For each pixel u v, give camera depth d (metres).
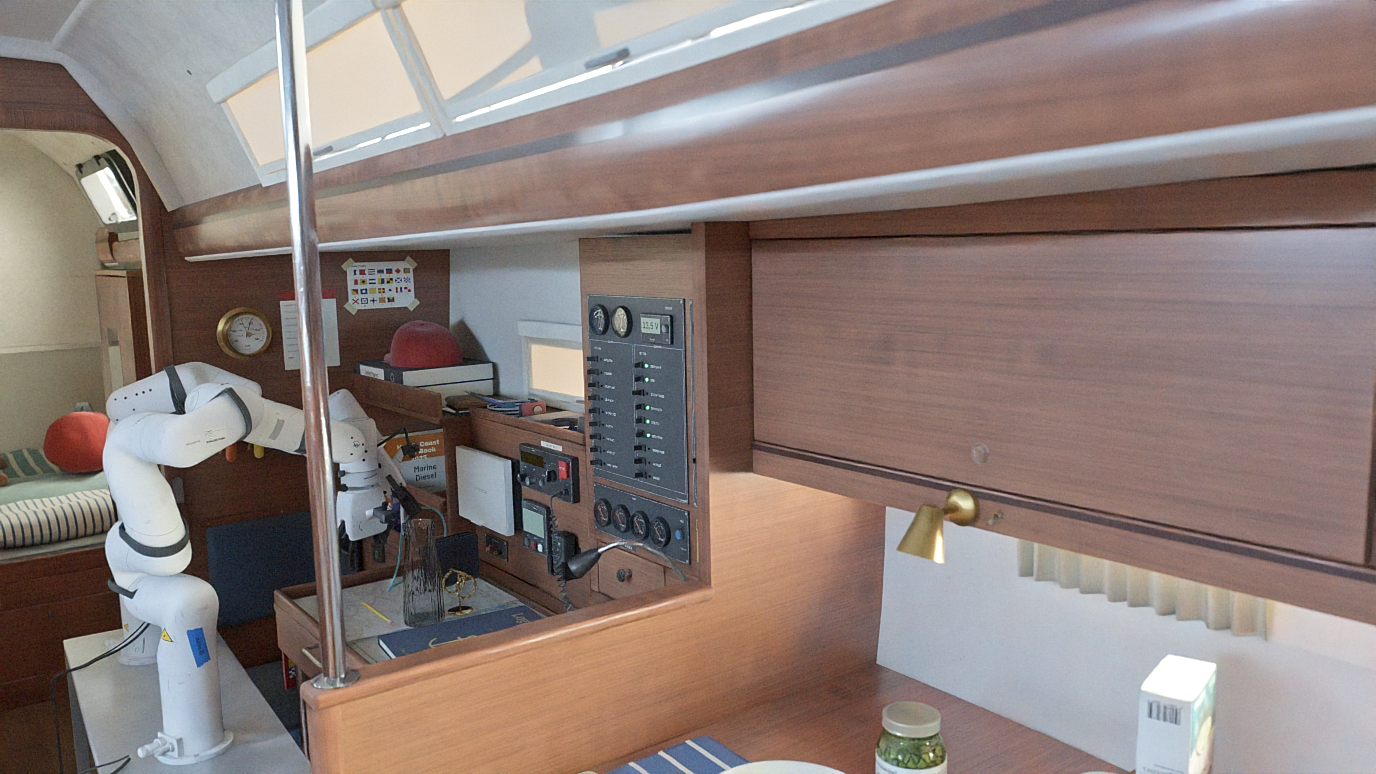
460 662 1.296
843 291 1.383
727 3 0.825
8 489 4.240
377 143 1.466
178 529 1.778
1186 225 1.011
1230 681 1.297
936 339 1.267
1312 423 0.939
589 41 0.991
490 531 2.489
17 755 3.349
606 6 0.946
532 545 2.278
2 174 3.476
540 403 2.438
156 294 2.597
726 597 1.565
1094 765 1.416
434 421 2.488
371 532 2.153
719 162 0.861
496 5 1.081
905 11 0.684
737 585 1.576
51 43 2.389
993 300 1.196
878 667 1.755
